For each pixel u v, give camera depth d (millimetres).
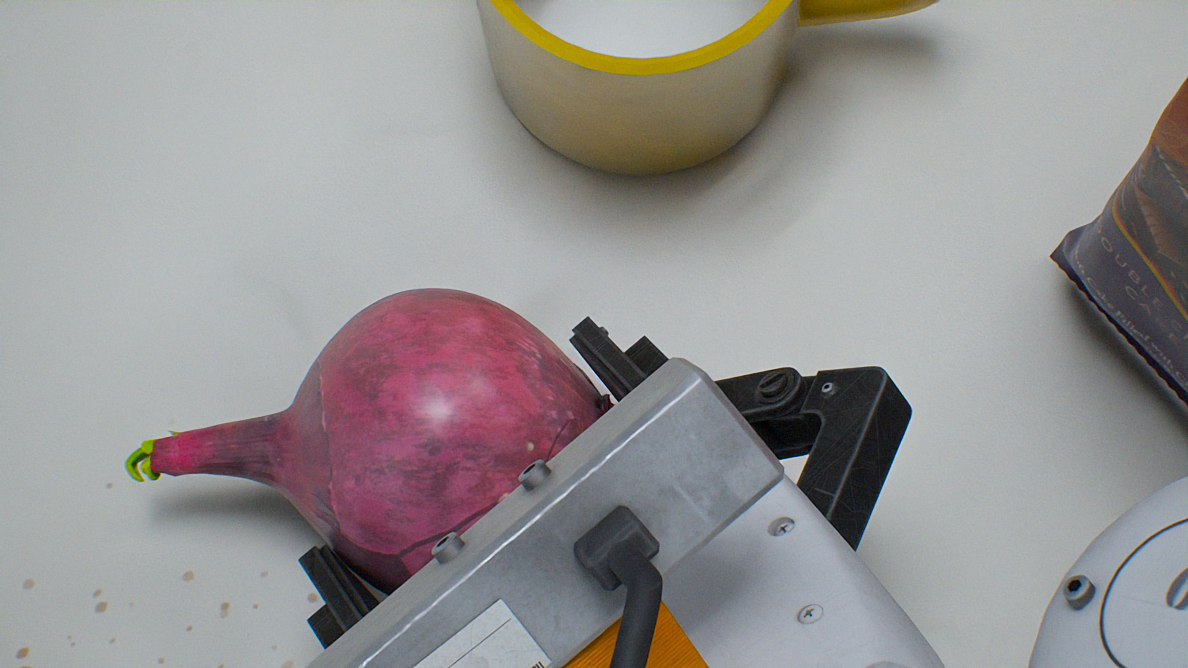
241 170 727
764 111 721
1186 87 563
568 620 500
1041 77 733
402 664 496
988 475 710
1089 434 712
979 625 702
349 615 638
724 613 559
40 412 713
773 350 717
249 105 731
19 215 724
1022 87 733
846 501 596
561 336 718
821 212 725
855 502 599
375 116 730
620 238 723
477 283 721
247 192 726
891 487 709
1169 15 737
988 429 713
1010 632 701
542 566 498
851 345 717
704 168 728
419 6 737
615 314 719
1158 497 426
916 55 735
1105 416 713
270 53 734
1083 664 410
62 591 703
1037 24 737
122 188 726
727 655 549
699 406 500
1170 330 655
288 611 702
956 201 726
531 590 498
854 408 611
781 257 722
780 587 558
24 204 725
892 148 729
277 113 730
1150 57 735
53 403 713
